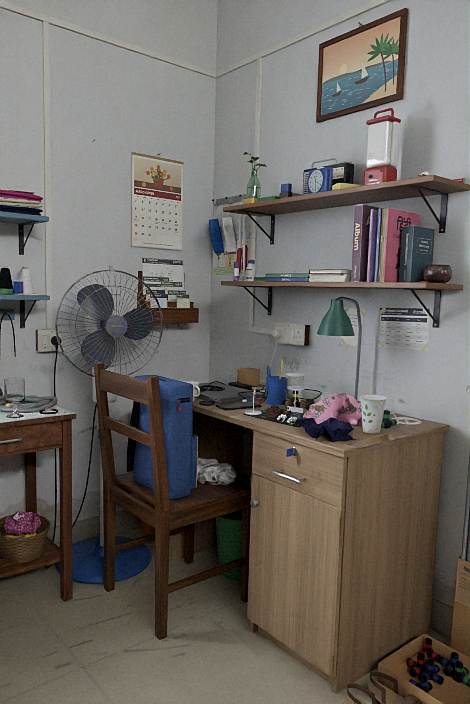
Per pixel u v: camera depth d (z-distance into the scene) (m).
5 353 2.296
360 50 2.113
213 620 2.026
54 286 2.395
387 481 1.720
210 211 2.866
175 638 1.915
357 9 2.112
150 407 1.800
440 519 1.971
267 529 1.841
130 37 2.491
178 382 1.991
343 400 1.915
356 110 2.136
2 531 2.185
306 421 1.778
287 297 2.494
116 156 2.510
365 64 2.099
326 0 2.238
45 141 2.294
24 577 2.287
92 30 2.379
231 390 2.315
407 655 1.824
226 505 2.038
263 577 1.869
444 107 1.878
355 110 2.139
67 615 2.031
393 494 1.748
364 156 2.137
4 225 2.240
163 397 1.946
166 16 2.591
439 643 1.839
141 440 1.894
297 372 2.471
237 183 2.714
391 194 1.935
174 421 1.927
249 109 2.620
